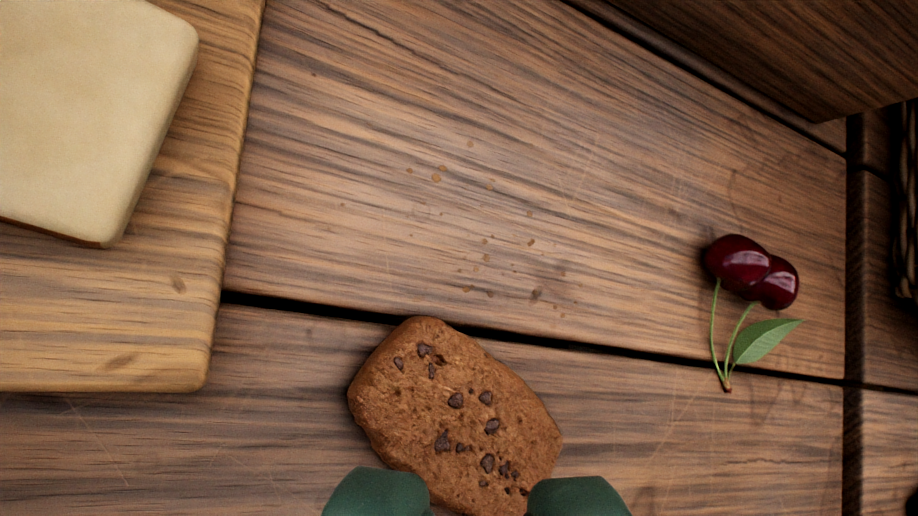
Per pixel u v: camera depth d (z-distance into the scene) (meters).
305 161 0.154
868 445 0.310
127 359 0.115
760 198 0.273
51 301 0.109
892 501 0.320
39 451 0.118
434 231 0.174
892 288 0.341
